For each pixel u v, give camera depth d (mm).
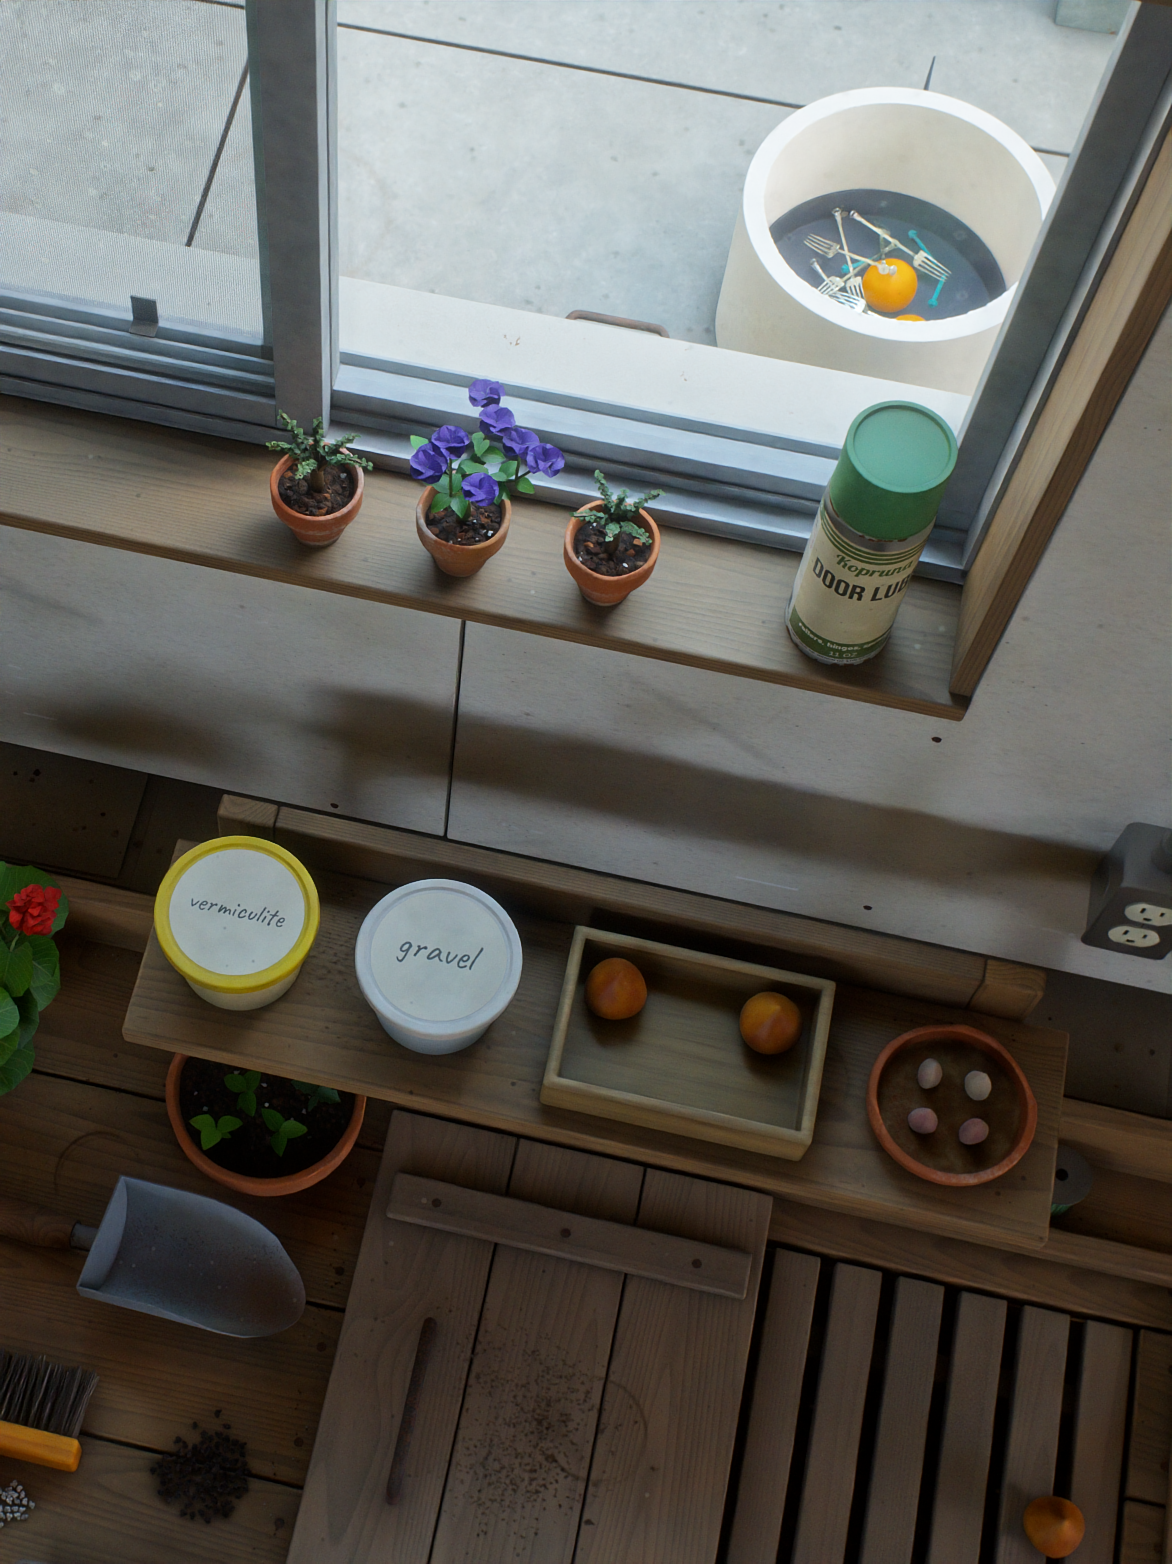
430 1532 1680
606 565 1492
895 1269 1786
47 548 1614
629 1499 1689
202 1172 1770
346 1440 1708
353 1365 1732
